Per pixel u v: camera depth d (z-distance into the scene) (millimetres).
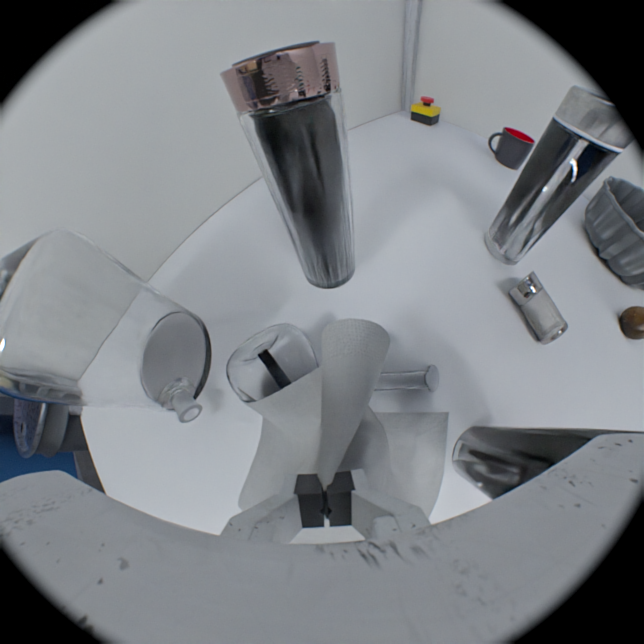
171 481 211
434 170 303
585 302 163
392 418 196
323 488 61
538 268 203
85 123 104
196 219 344
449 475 160
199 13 82
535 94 157
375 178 315
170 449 228
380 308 238
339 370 86
